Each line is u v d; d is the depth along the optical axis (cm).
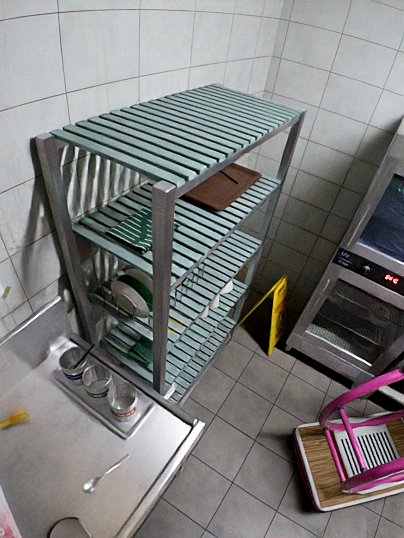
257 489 176.7
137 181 125.3
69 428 107.4
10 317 101.0
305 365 240.0
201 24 108.8
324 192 201.6
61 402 113.3
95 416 111.6
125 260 95.4
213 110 105.0
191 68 117.9
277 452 192.9
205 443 192.1
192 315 128.8
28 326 107.2
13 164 77.1
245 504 170.4
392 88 147.1
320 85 165.3
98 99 89.6
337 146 180.4
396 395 205.2
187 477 177.3
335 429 174.0
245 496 173.4
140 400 117.5
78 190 101.2
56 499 91.4
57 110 80.1
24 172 81.1
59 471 97.2
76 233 102.1
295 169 203.1
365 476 119.8
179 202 120.4
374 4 127.1
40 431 105.1
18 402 110.8
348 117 167.6
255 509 169.0
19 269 95.4
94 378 121.2
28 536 82.7
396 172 129.3
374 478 116.8
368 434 179.2
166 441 108.9
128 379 121.2
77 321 135.5
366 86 153.3
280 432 202.1
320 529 163.9
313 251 232.1
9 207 82.3
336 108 168.1
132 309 115.3
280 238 241.2
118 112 93.9
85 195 105.0
